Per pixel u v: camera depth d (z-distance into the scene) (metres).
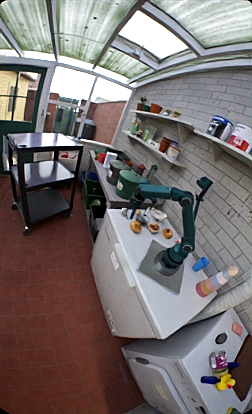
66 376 0.428
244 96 0.502
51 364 0.467
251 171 0.568
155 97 1.343
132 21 0.435
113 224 0.821
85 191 1.888
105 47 0.747
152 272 0.611
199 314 0.604
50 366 0.450
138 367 0.460
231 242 0.672
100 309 1.015
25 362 0.387
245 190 0.609
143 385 0.379
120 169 1.042
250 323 0.415
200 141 0.884
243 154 0.469
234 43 0.288
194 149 0.941
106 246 0.918
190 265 0.754
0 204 1.398
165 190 0.494
